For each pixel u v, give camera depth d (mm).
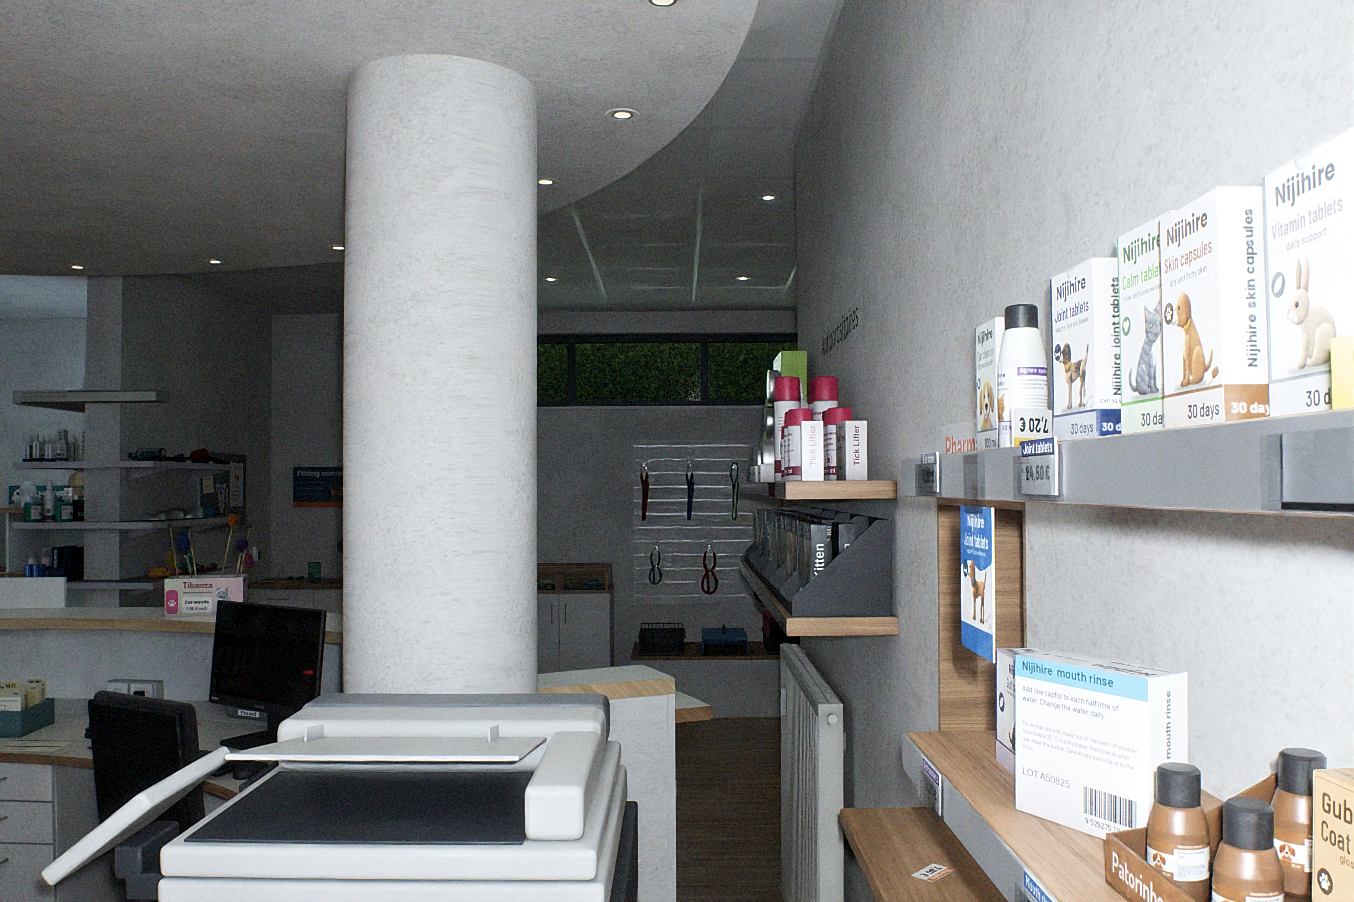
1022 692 808
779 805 4962
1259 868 532
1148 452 505
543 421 7538
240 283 6371
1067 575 1171
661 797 2482
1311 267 502
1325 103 683
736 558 7501
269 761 3049
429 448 1954
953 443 1639
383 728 1682
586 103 2248
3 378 7521
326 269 5997
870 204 2361
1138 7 967
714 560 7421
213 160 2597
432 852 1326
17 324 7533
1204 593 859
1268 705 760
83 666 3934
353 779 1630
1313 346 501
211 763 1554
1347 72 658
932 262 1790
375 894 1321
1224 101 816
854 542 2098
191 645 3926
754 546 3599
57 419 7516
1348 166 469
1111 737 733
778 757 5845
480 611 1980
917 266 1903
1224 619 826
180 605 3661
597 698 1847
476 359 1989
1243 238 562
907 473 1048
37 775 3115
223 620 3397
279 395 7531
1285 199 524
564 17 1826
